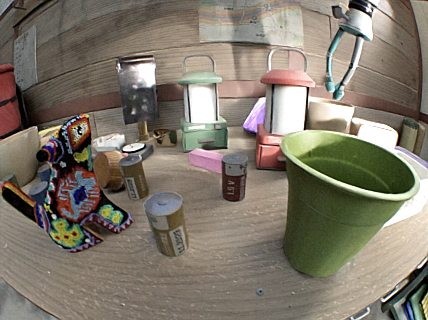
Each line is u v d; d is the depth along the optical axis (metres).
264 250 0.160
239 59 0.506
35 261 0.120
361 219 0.071
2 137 0.318
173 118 0.588
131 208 0.227
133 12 0.415
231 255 0.159
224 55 0.500
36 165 0.302
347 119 0.330
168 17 0.435
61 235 0.130
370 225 0.070
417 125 0.458
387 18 0.345
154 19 0.435
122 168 0.220
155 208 0.139
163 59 0.499
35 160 0.292
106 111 0.563
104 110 0.561
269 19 0.437
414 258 0.086
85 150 0.139
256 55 0.500
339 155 0.150
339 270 0.120
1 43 0.310
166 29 0.454
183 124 0.377
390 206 0.059
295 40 0.465
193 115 0.380
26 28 0.337
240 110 0.582
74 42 0.432
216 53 0.497
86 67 0.484
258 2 0.410
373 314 0.398
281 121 0.277
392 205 0.059
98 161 0.242
